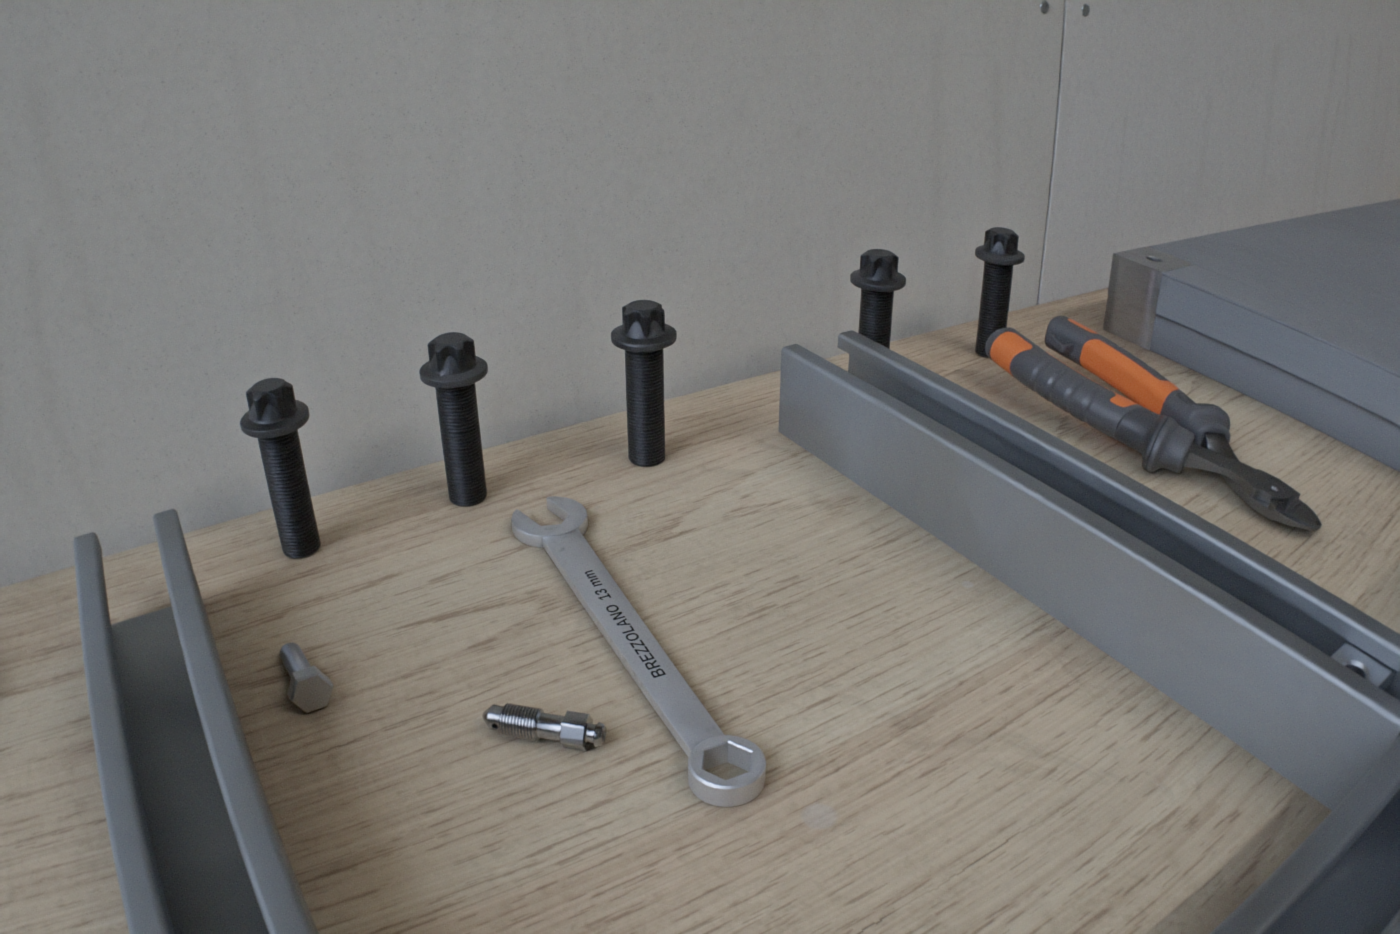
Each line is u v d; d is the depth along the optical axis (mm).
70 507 374
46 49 300
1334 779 260
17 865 236
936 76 531
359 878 250
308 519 380
